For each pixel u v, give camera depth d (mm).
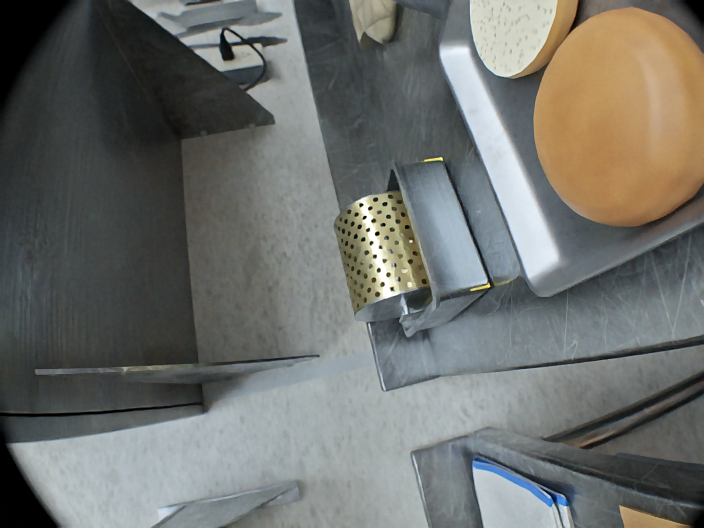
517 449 416
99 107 388
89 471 511
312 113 772
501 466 452
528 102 239
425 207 373
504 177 265
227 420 564
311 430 572
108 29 422
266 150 730
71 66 327
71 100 327
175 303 534
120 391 338
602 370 651
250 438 559
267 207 690
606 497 257
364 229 398
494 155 271
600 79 137
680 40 114
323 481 549
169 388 451
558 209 234
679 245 154
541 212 250
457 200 381
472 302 406
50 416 233
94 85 379
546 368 643
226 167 709
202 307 617
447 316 440
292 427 571
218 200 685
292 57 820
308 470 552
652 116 123
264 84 786
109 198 389
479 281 348
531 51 195
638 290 183
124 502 504
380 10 442
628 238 174
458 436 574
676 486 203
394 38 475
